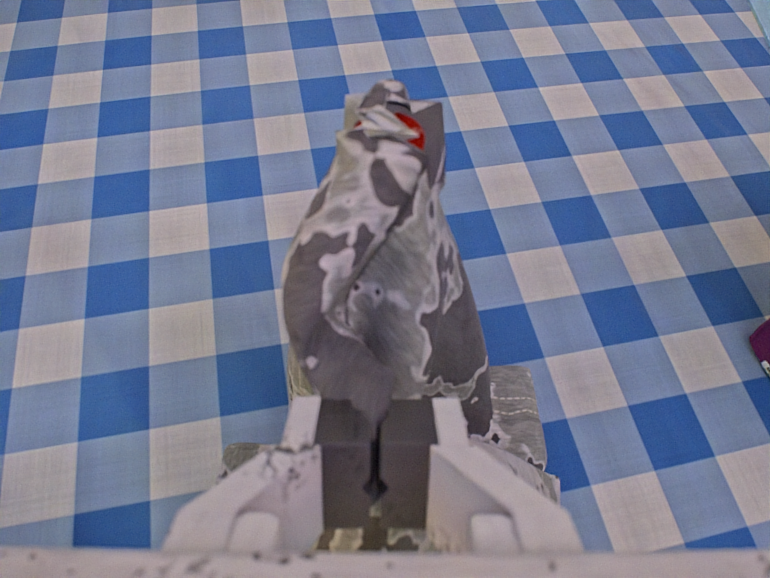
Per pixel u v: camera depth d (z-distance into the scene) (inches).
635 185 12.48
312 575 2.27
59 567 2.26
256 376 9.86
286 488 3.39
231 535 2.84
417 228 4.56
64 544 8.38
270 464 3.41
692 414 9.87
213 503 3.05
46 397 9.49
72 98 13.05
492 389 9.40
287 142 12.63
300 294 4.26
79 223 11.30
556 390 9.99
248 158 12.35
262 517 2.96
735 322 10.84
